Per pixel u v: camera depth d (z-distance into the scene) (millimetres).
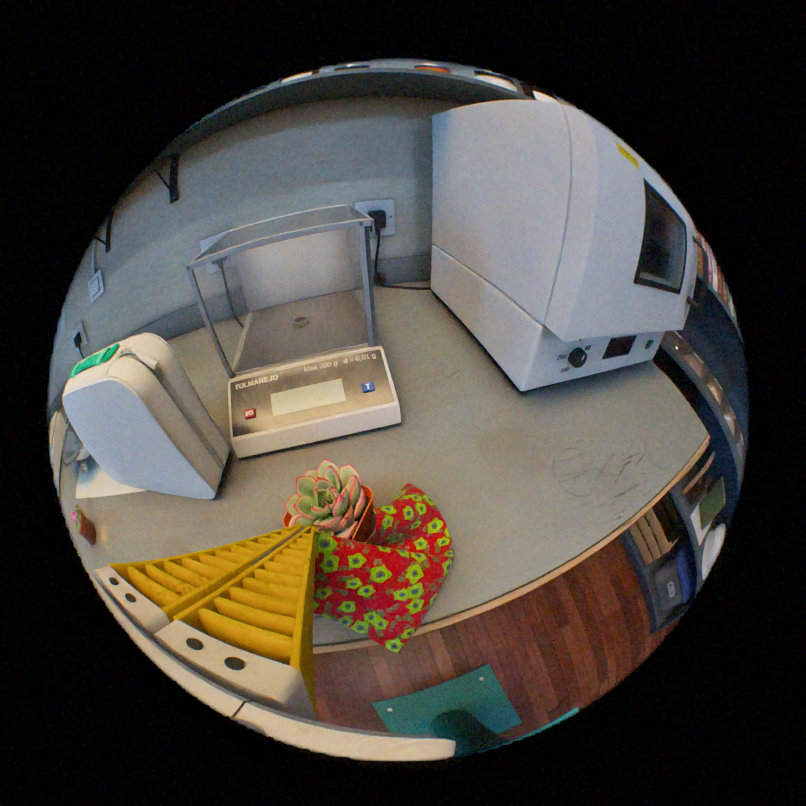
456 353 440
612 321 256
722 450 522
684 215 127
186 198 343
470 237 368
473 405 363
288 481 292
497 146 222
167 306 498
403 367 418
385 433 336
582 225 178
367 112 332
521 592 206
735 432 364
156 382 174
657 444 302
